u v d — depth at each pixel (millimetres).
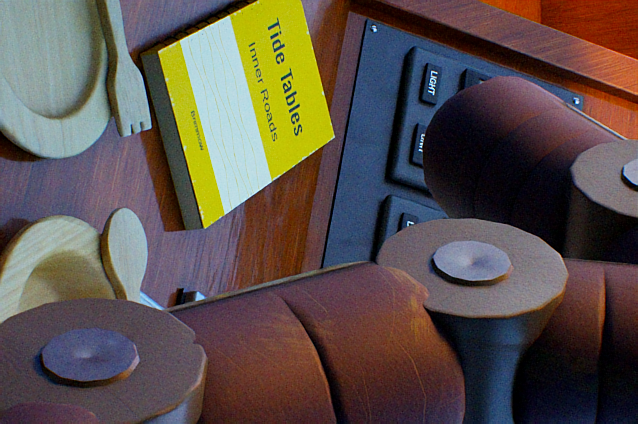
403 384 164
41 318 162
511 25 1236
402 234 179
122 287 881
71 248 857
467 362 169
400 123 1175
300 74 1109
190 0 1026
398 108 1188
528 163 200
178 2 1014
